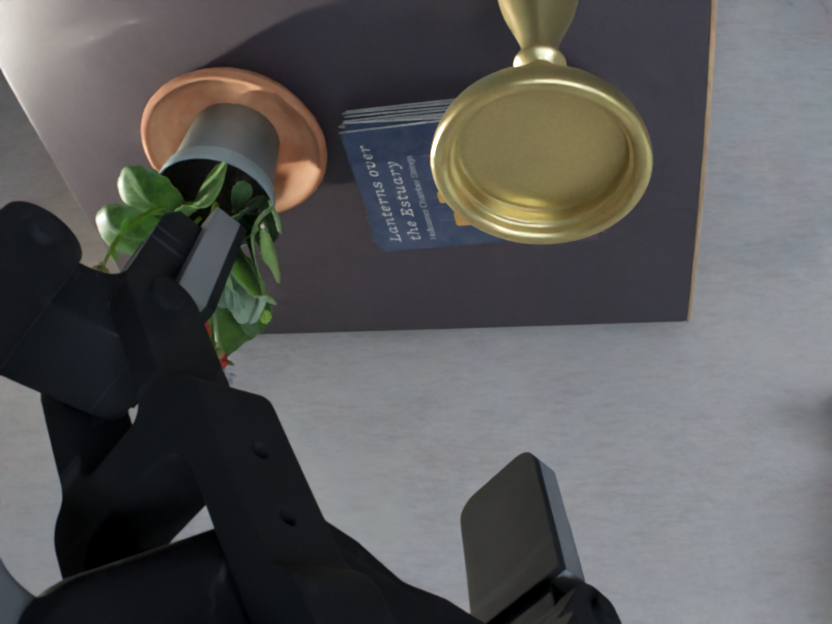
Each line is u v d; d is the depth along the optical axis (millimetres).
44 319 106
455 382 953
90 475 107
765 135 1102
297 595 80
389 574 111
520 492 173
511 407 920
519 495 173
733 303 947
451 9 651
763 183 1050
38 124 784
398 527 858
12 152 1405
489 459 887
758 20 1261
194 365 110
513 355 961
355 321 977
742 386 881
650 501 824
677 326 943
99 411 118
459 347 981
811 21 1241
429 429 922
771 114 1125
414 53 688
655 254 841
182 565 84
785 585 742
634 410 890
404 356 988
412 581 820
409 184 764
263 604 83
